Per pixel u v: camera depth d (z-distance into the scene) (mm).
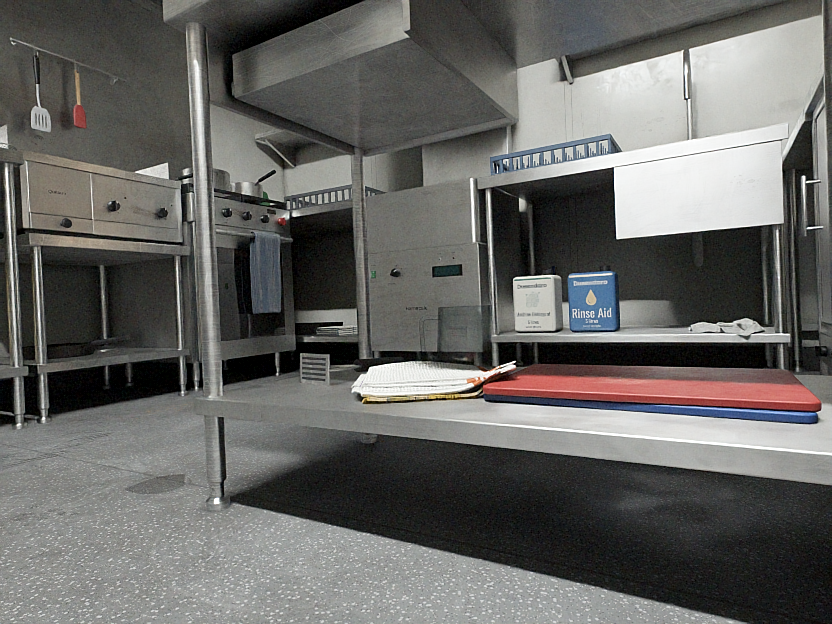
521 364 2746
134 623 595
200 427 1588
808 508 827
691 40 2376
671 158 1851
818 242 1507
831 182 843
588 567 672
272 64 921
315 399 851
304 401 837
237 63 966
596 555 703
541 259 2753
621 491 927
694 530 765
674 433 555
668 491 918
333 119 1105
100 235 1974
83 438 1514
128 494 1022
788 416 577
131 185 2071
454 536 776
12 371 1670
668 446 537
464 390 797
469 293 2249
